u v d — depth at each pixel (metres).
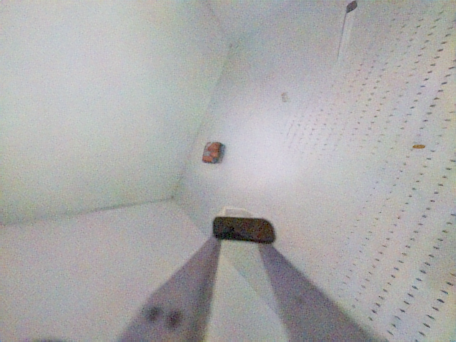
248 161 0.558
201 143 0.875
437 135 0.251
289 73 0.521
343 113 0.364
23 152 0.436
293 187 0.408
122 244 0.479
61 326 0.257
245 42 0.798
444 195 0.231
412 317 0.225
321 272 0.318
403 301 0.236
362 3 0.398
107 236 0.500
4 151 0.410
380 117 0.311
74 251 0.413
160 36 0.603
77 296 0.307
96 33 0.465
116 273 0.376
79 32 0.438
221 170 0.666
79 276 0.348
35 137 0.443
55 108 0.454
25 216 0.486
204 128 0.896
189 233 0.624
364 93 0.343
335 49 0.420
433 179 0.243
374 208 0.284
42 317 0.263
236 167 0.599
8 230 0.435
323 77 0.425
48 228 0.478
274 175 0.461
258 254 0.436
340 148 0.350
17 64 0.378
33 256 0.372
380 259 0.262
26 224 0.474
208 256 0.062
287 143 0.456
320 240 0.333
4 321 0.248
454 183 0.228
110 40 0.494
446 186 0.232
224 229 0.070
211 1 0.680
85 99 0.498
